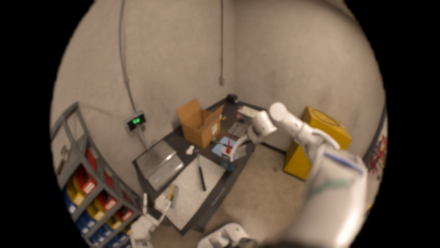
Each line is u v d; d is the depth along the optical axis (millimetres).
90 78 241
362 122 483
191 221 470
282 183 1446
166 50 700
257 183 1512
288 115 367
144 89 677
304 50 924
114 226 285
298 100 1344
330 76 804
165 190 610
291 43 999
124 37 348
